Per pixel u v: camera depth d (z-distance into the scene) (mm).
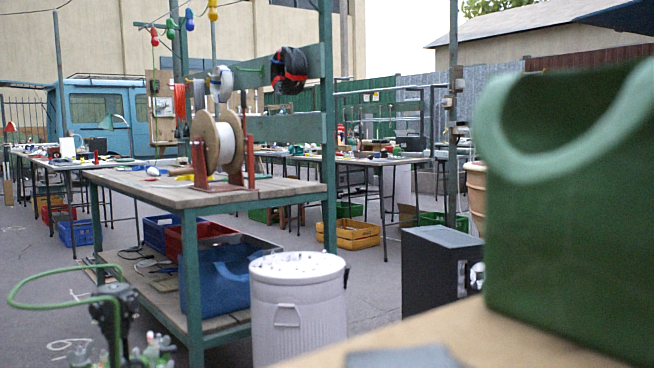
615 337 534
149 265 2604
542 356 551
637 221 502
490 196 664
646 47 5320
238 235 2550
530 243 615
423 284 2286
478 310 688
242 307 1956
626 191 512
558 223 576
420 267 2302
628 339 523
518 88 607
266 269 1564
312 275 1510
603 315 544
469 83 7214
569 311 580
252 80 2386
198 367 1735
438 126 7730
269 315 1532
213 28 6950
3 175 6921
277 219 5243
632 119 416
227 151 1861
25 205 6709
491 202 663
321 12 1930
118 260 2744
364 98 9074
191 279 1693
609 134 426
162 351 1354
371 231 4093
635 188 505
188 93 3060
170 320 1899
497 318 659
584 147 441
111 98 10143
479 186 3073
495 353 560
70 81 8575
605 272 535
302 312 1509
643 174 500
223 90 2456
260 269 1576
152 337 1340
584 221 546
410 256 2384
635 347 517
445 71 7528
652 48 5291
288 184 2002
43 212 5462
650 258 492
